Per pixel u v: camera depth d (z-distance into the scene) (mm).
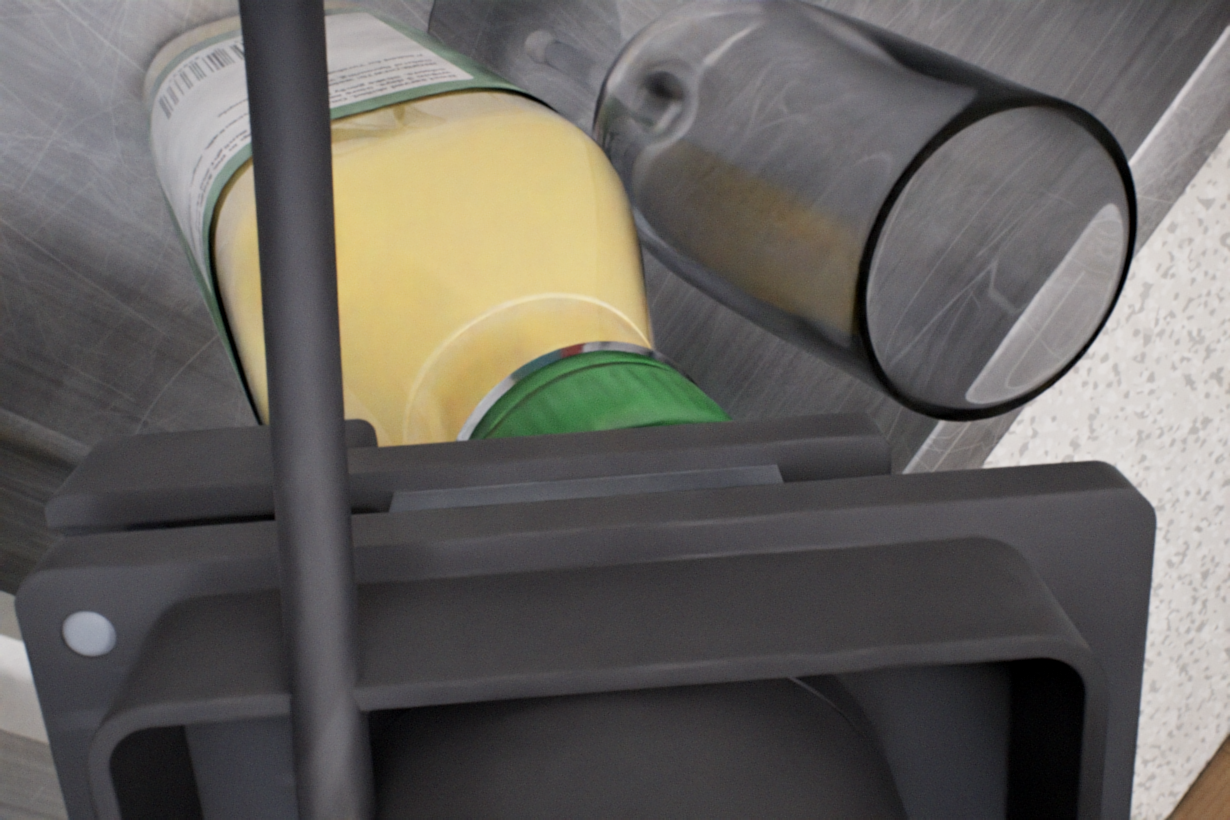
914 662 109
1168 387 307
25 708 264
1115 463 309
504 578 123
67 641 125
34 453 368
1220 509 332
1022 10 315
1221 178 288
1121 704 133
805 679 122
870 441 140
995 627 110
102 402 375
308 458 107
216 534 127
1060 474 128
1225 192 290
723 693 112
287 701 107
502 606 118
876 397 297
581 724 106
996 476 129
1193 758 370
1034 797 127
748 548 125
